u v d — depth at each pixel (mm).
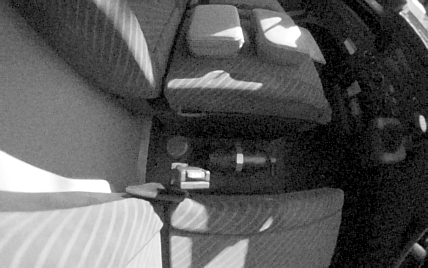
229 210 232
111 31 126
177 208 236
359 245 299
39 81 128
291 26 269
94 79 225
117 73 214
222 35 259
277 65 319
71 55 141
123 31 140
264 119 416
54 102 186
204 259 221
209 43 275
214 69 322
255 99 303
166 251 333
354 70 362
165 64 340
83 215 93
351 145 497
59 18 66
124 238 108
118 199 203
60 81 191
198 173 190
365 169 528
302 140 702
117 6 109
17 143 88
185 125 518
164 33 303
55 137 198
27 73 90
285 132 533
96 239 74
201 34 263
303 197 241
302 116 363
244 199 273
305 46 247
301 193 288
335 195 233
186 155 454
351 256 292
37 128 143
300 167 665
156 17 239
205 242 231
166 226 355
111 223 107
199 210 234
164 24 289
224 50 293
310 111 324
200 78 294
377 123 207
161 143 694
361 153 298
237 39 261
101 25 109
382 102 220
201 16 285
